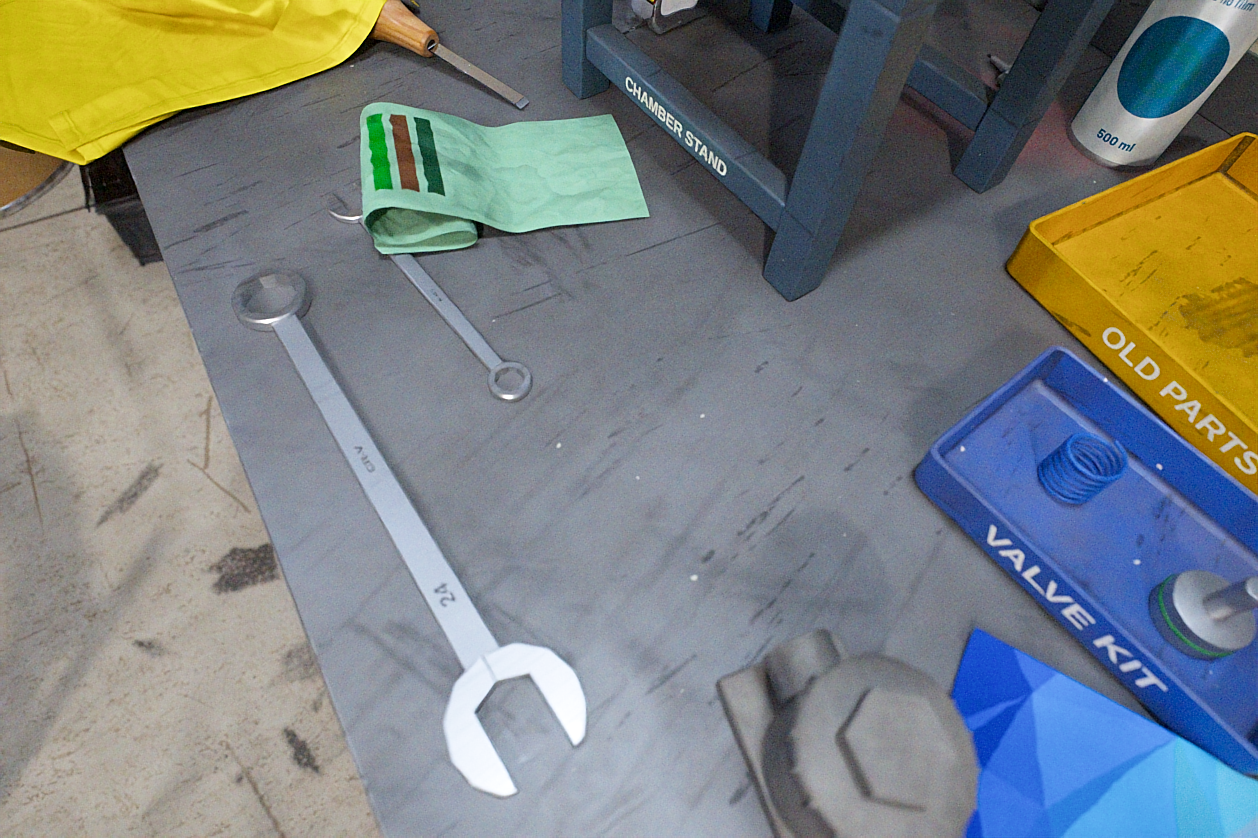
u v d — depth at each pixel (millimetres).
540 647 284
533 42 524
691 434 351
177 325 1448
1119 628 284
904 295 415
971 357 394
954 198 467
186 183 416
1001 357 396
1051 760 281
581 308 389
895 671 232
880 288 417
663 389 365
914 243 440
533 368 365
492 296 389
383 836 251
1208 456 364
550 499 326
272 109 458
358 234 405
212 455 1299
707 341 384
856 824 207
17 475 1247
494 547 311
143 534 1210
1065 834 267
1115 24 568
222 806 1008
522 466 334
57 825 980
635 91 436
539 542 314
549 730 274
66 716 1053
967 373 387
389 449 333
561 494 328
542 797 261
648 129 479
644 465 340
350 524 312
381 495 314
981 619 312
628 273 406
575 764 268
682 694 285
